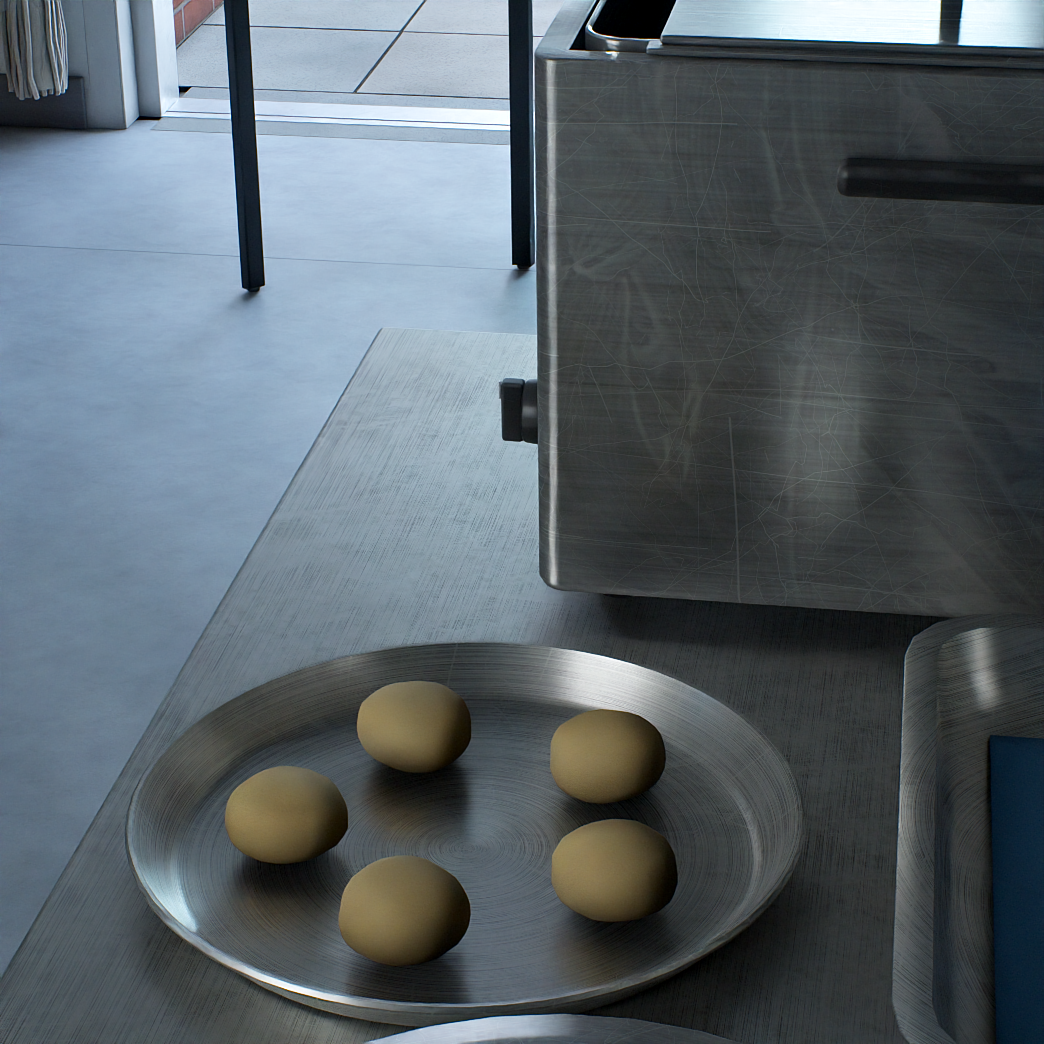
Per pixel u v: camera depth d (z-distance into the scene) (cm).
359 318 398.6
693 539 115.9
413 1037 78.6
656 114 107.5
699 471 114.4
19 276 416.7
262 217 441.0
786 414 112.5
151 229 436.2
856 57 105.7
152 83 490.3
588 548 117.0
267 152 473.0
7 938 252.3
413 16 556.3
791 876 99.8
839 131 106.5
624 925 96.9
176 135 482.8
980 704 109.5
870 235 108.3
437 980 93.9
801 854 101.2
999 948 94.8
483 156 469.5
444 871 95.2
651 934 96.3
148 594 317.0
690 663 115.0
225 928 97.0
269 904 98.4
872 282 109.2
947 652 108.4
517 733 109.5
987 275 108.2
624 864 95.4
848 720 110.4
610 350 112.6
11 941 251.8
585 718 104.4
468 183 456.0
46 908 98.5
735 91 106.5
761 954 95.3
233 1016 92.3
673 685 109.3
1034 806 103.4
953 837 100.6
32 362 384.1
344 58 527.3
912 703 103.7
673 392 112.9
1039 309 108.5
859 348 110.6
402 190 452.9
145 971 94.7
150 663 301.4
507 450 135.7
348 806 104.5
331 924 97.1
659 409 113.4
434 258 422.1
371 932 93.0
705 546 116.0
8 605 314.8
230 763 107.1
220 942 96.1
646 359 112.5
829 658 115.2
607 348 112.5
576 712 110.9
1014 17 109.2
